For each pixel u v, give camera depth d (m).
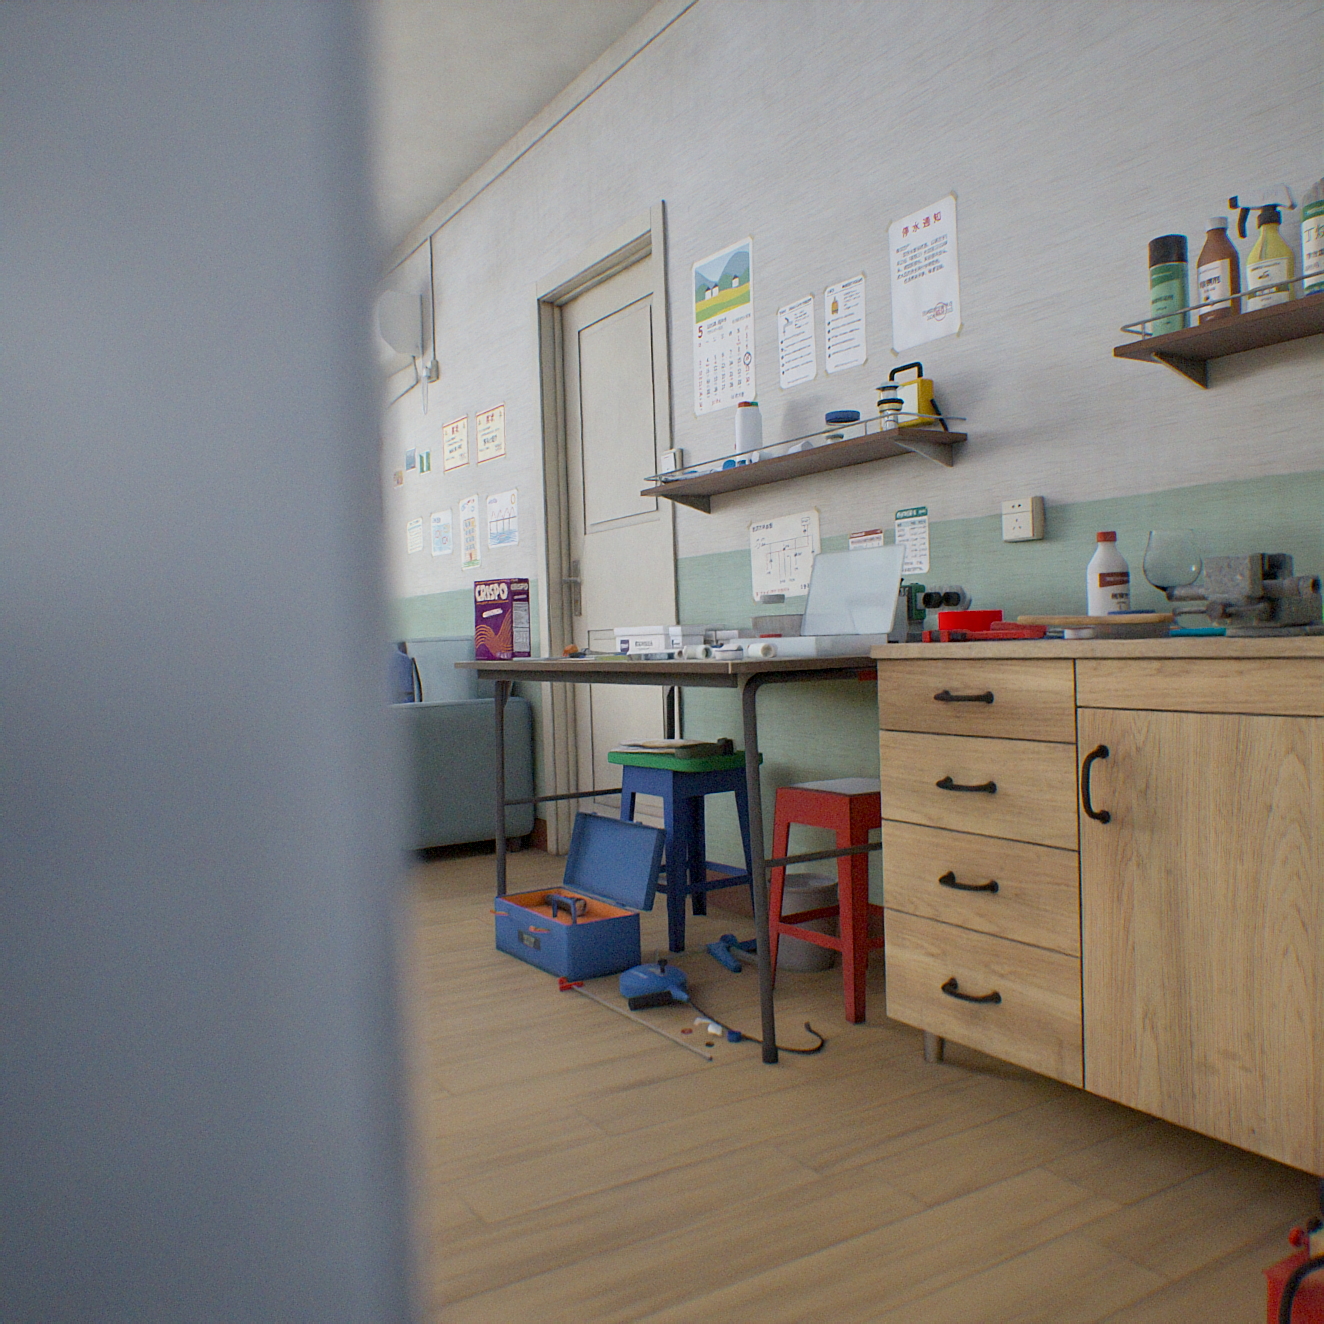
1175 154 2.039
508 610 2.999
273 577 0.111
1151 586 2.119
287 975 0.112
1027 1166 1.680
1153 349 1.915
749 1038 2.257
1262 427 1.924
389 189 4.863
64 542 0.102
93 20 0.103
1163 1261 1.409
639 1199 1.624
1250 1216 1.506
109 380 0.104
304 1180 0.113
